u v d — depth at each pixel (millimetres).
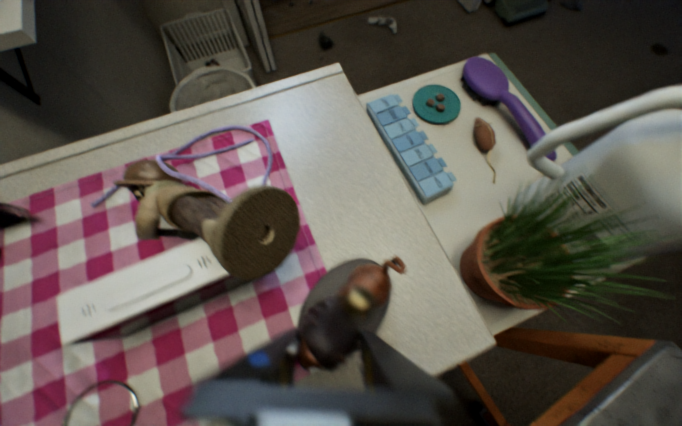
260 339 258
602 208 293
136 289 202
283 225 211
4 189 310
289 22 1749
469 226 407
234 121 347
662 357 274
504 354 1087
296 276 279
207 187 233
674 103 212
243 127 336
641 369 271
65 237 290
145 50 1124
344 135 342
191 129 342
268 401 70
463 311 270
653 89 1589
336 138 340
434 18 1781
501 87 461
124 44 932
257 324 262
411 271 283
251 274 197
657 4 1860
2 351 251
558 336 412
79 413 235
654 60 1672
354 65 1625
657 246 268
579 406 275
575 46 1706
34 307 265
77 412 235
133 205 304
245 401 73
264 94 364
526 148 457
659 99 216
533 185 385
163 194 232
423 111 473
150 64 1116
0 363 248
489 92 460
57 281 274
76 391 241
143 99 907
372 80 1586
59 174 317
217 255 173
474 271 328
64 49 594
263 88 367
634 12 1827
